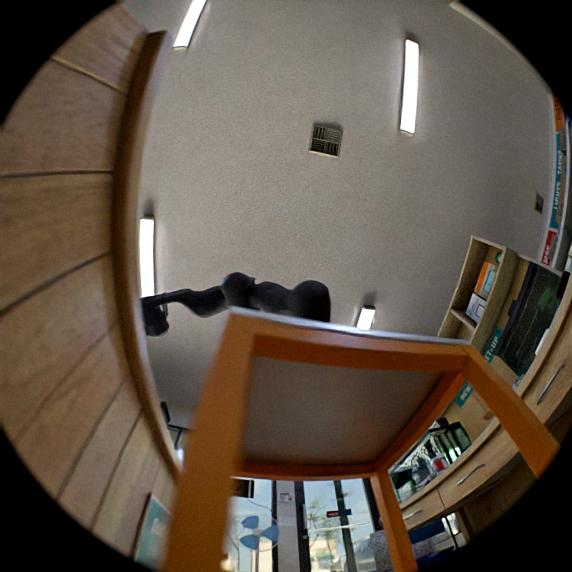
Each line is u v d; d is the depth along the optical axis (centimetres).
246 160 192.9
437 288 241.2
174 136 180.4
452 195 205.6
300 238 218.4
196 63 154.4
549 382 31.8
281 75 165.1
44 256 14.8
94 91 14.3
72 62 9.1
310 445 37.5
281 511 168.1
